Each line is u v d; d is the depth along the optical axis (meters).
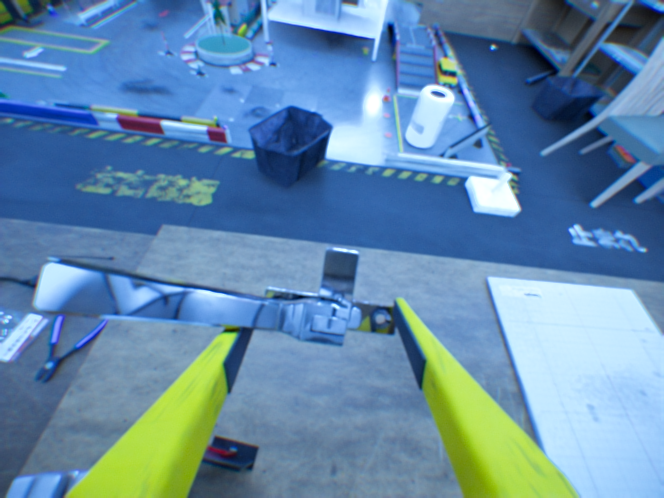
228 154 1.826
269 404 0.347
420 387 0.099
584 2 2.757
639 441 0.361
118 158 1.691
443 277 0.490
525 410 0.376
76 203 1.459
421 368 0.096
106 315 0.099
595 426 0.365
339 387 0.367
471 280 0.493
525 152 2.254
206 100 2.180
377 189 1.788
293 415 0.343
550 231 1.738
